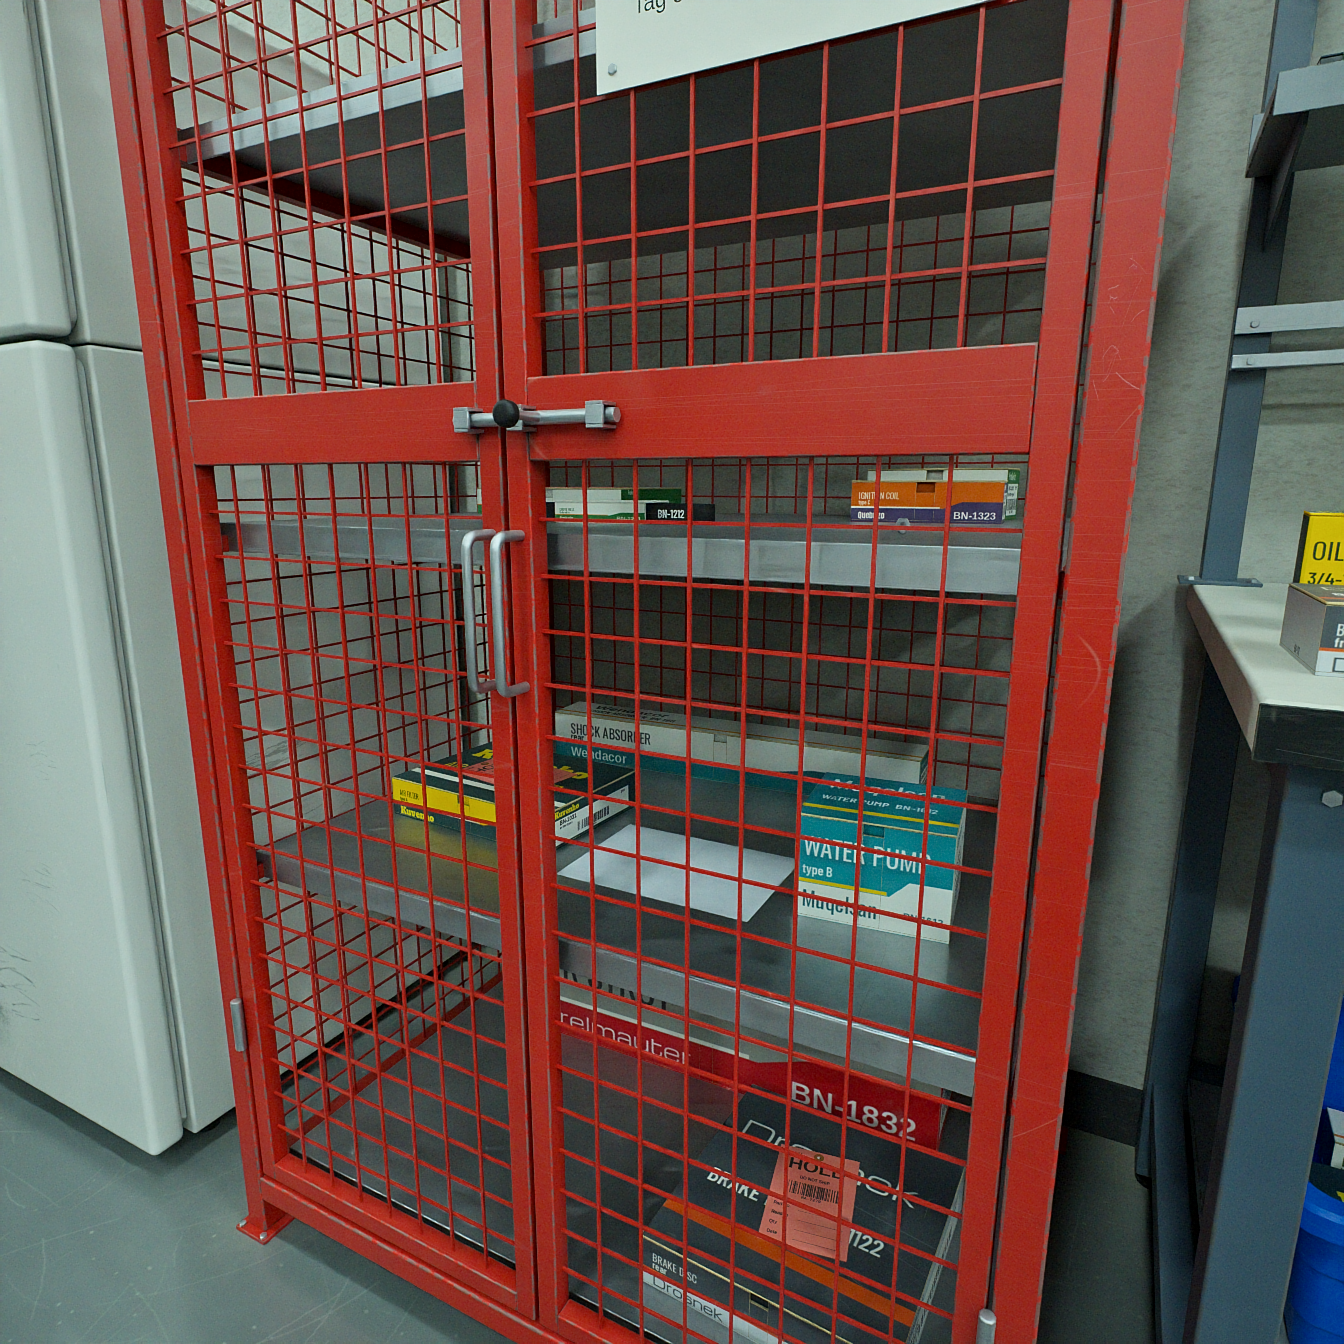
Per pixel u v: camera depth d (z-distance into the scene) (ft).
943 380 1.919
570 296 5.089
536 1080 2.943
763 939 2.459
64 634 3.687
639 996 2.699
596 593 5.398
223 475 4.161
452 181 3.447
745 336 4.642
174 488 3.228
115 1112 4.298
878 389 1.988
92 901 4.007
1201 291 3.676
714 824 3.951
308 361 4.518
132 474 3.782
